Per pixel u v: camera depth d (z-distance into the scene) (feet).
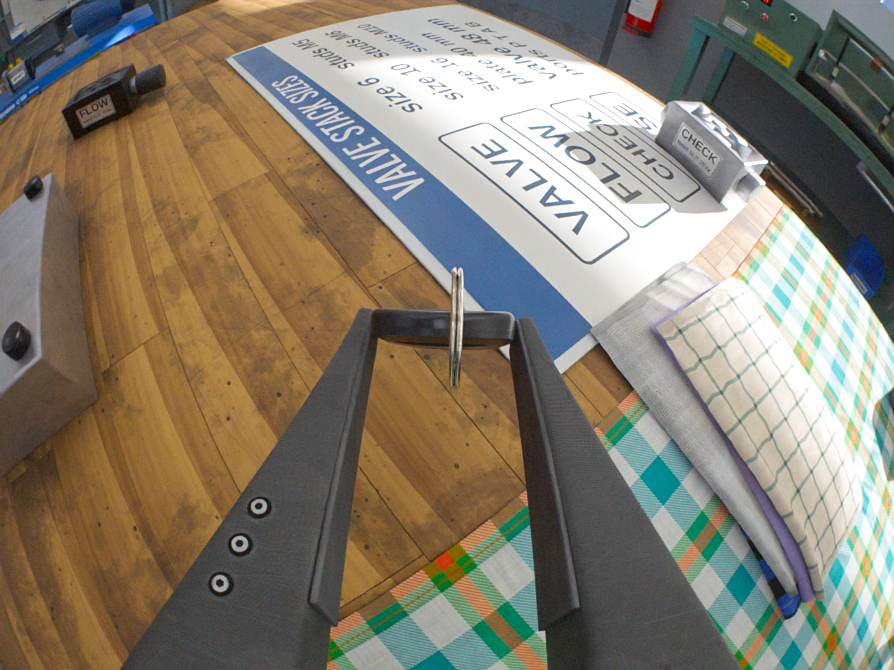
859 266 3.152
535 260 0.631
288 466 0.220
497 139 0.793
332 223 0.652
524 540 0.433
